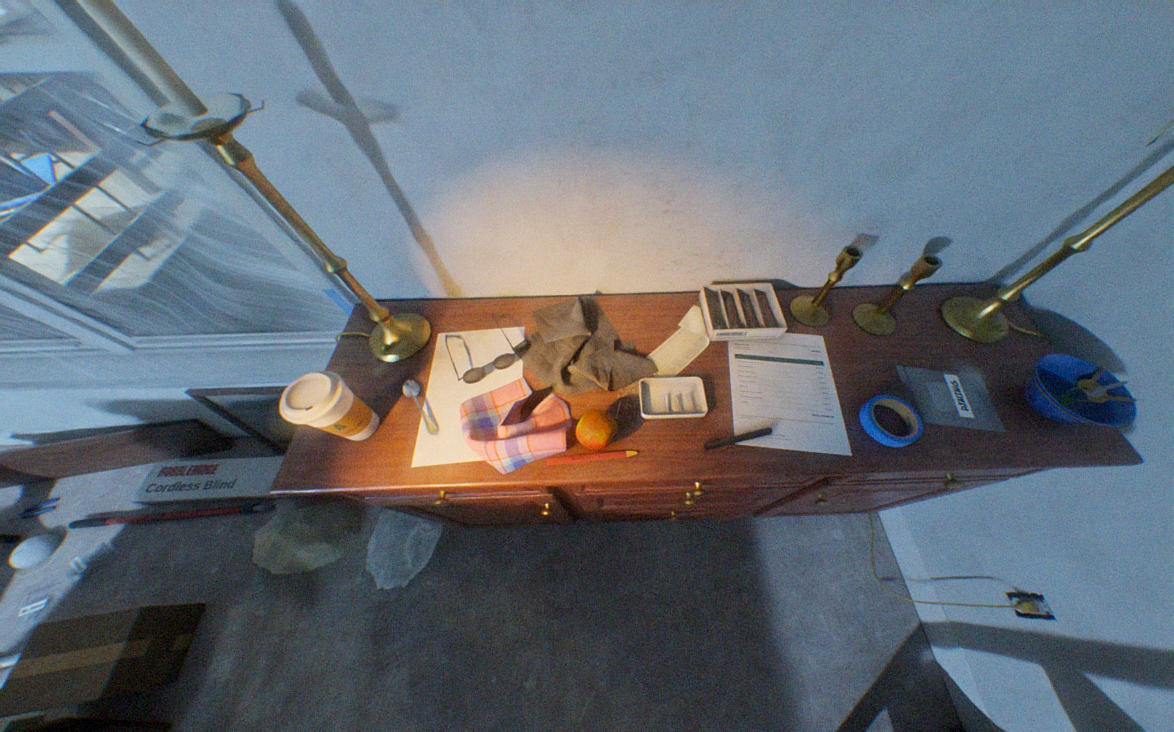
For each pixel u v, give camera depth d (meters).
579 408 0.697
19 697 0.975
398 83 0.494
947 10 0.447
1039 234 0.759
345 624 1.217
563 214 0.680
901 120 0.556
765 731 1.072
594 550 1.331
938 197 0.675
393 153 0.574
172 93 0.382
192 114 0.399
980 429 0.668
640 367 0.739
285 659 1.169
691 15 0.443
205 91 0.494
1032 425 0.671
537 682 1.134
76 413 1.351
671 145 0.577
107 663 1.012
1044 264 0.659
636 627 1.207
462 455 0.649
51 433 1.489
